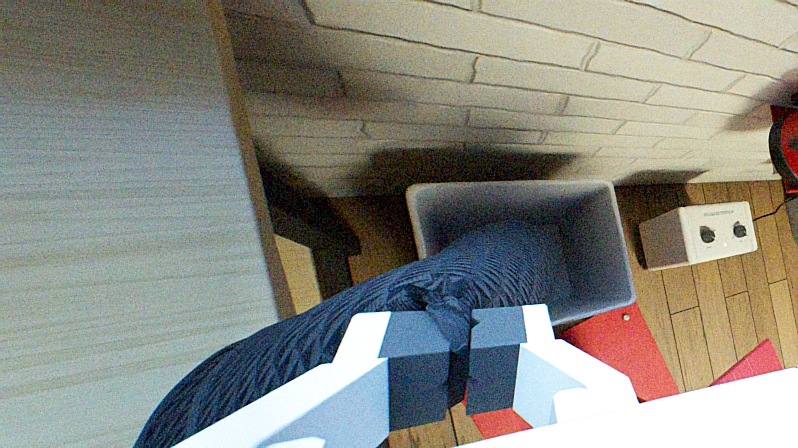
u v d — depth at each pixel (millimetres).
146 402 189
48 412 173
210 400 115
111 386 184
